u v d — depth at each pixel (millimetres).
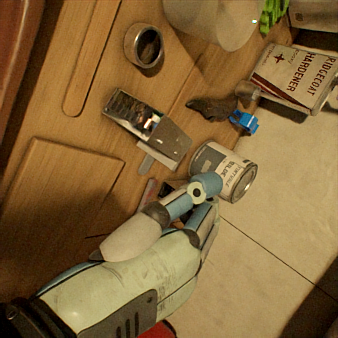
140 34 298
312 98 512
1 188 293
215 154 564
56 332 95
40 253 373
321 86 505
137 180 477
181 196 150
